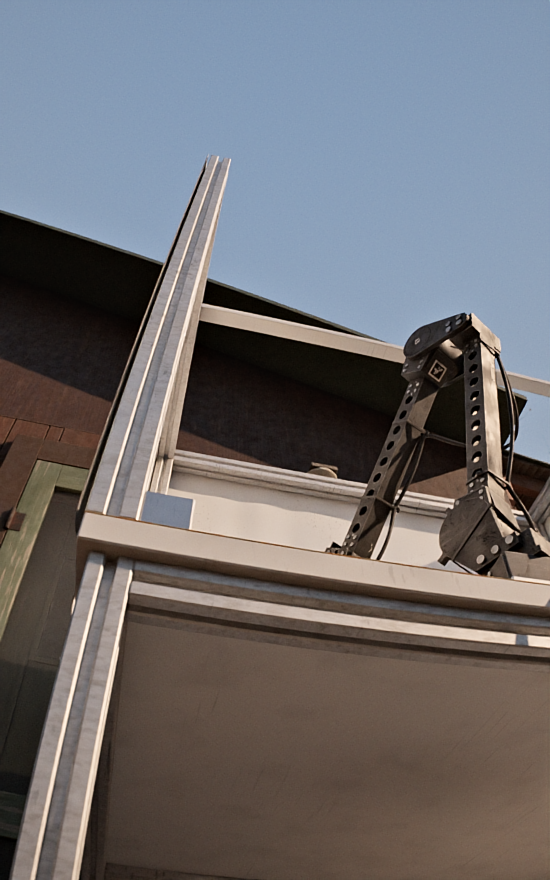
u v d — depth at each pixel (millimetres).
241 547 492
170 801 744
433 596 502
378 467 982
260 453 2421
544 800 773
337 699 593
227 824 790
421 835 830
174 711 606
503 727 638
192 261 852
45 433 2216
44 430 2226
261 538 1608
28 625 1788
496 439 841
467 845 868
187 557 473
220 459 1731
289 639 478
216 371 2763
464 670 568
